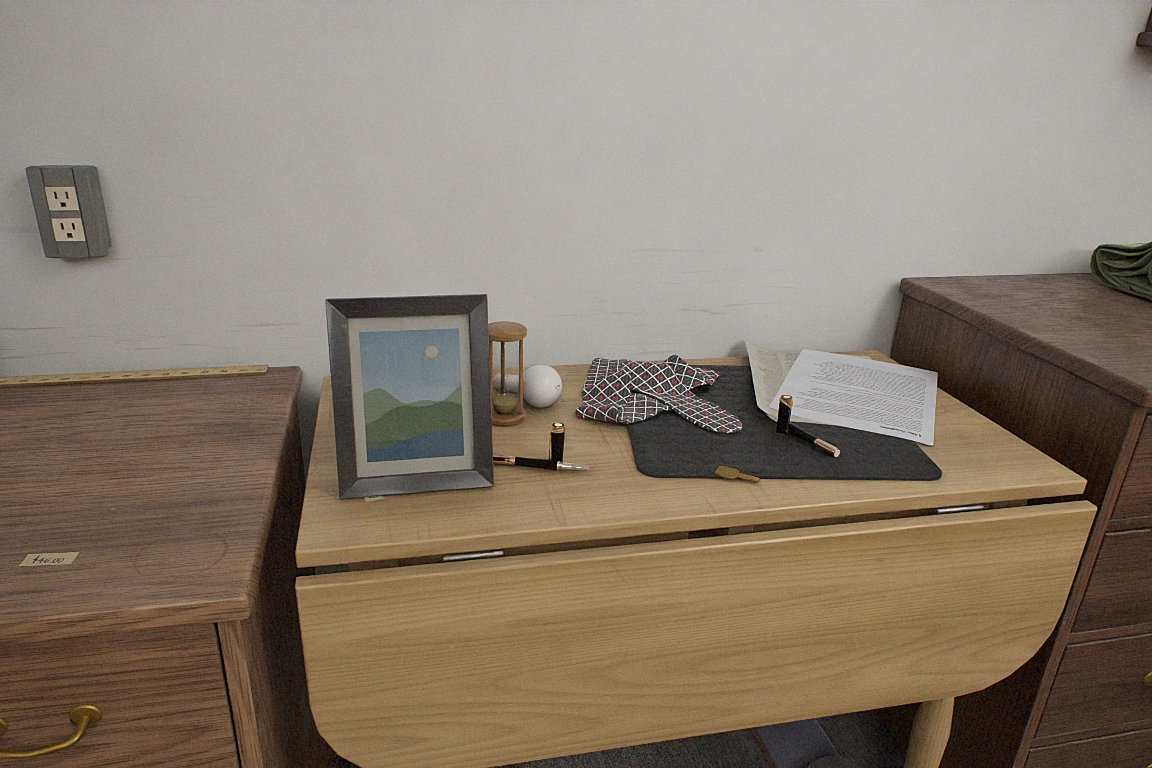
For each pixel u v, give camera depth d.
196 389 1.098
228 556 0.750
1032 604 0.986
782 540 0.862
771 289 1.331
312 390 1.231
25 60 0.988
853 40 1.198
